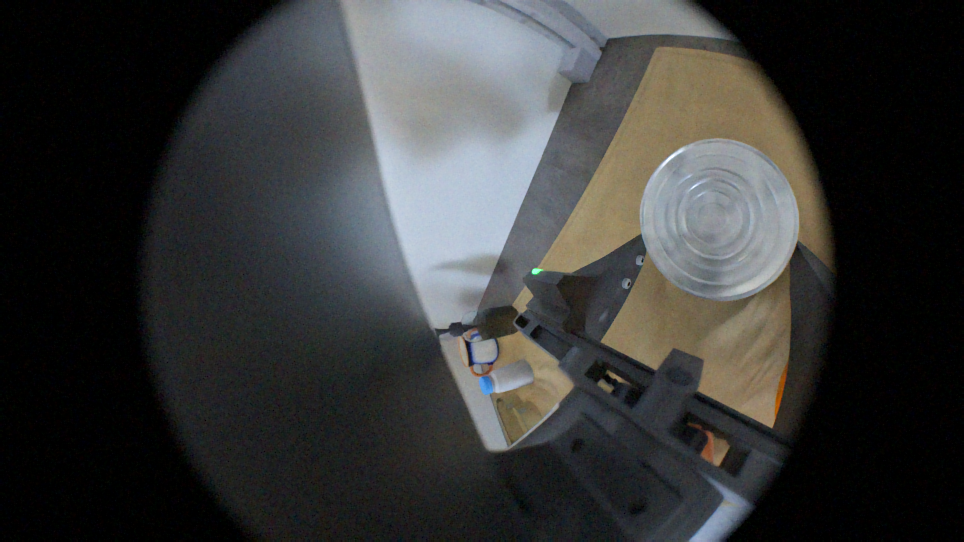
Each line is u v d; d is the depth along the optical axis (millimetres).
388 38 63
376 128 146
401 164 198
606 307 79
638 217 131
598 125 140
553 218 249
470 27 74
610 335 172
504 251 405
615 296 79
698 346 80
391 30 56
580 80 126
